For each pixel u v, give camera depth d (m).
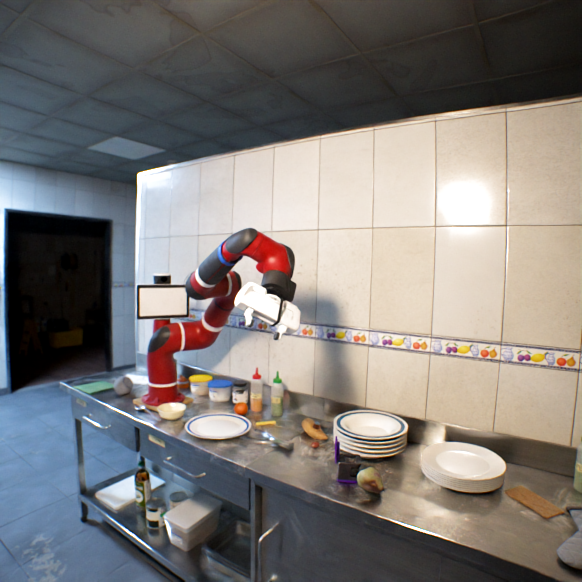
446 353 1.407
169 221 2.266
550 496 1.045
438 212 1.409
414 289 1.471
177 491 2.189
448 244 1.394
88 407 1.895
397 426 1.356
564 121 1.158
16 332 6.946
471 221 1.343
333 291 1.668
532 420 1.239
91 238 8.882
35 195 4.276
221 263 1.239
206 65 2.115
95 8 1.579
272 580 1.284
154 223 2.350
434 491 1.095
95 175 4.796
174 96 2.530
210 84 2.362
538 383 1.228
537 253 1.224
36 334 6.117
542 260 1.216
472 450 1.262
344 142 1.616
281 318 1.104
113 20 1.664
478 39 1.742
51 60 1.995
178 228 2.220
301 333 1.764
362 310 1.595
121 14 1.623
